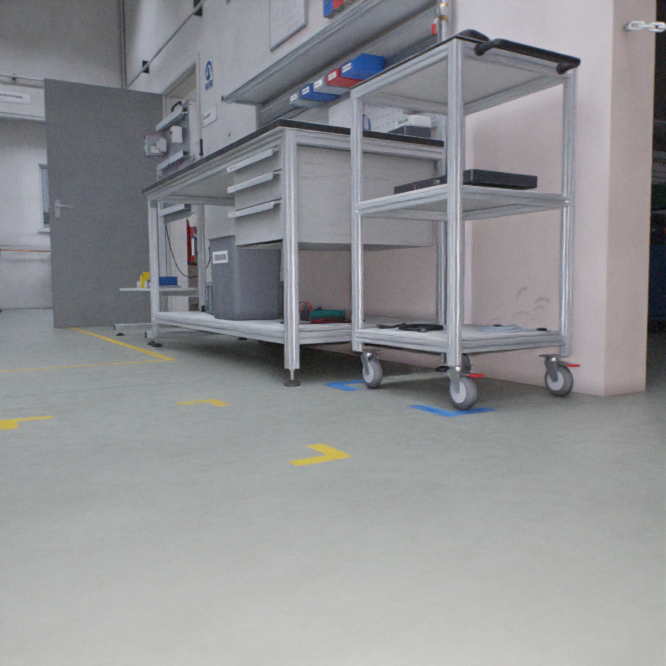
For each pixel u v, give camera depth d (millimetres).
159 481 1159
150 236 3684
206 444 1427
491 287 2374
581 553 835
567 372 1957
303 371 2619
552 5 2081
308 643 631
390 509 1005
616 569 788
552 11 2082
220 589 745
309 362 2922
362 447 1389
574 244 2050
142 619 679
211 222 4863
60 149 5397
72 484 1146
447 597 721
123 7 6819
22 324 6127
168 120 4278
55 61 6692
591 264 1999
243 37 4197
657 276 4320
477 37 1754
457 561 815
